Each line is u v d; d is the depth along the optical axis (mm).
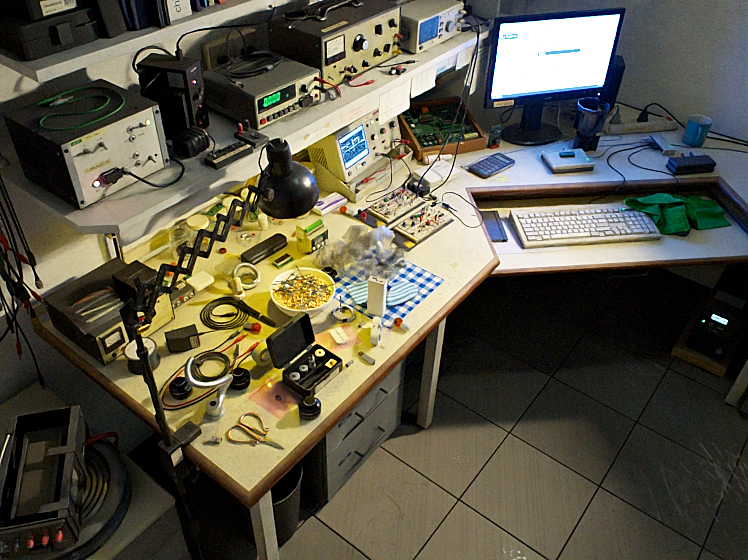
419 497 2116
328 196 2039
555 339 2681
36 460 1333
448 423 2343
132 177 1327
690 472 2218
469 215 2018
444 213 2022
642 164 2286
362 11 1740
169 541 1493
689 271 2874
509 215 2152
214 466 1316
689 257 2036
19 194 1459
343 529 2025
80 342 1522
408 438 2289
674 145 2381
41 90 1399
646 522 2073
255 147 1464
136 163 1318
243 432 1381
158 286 1134
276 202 1414
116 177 1278
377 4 1786
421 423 2303
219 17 1260
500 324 2740
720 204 2276
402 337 1607
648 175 2230
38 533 1217
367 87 1734
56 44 1070
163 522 1438
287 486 2041
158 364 1516
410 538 2009
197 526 1544
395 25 1789
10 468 1344
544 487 2158
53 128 1205
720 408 2432
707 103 2482
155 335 1589
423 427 2308
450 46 1972
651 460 2250
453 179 2176
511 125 2453
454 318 2759
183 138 1406
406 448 2257
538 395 2456
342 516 2058
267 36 1854
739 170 2273
